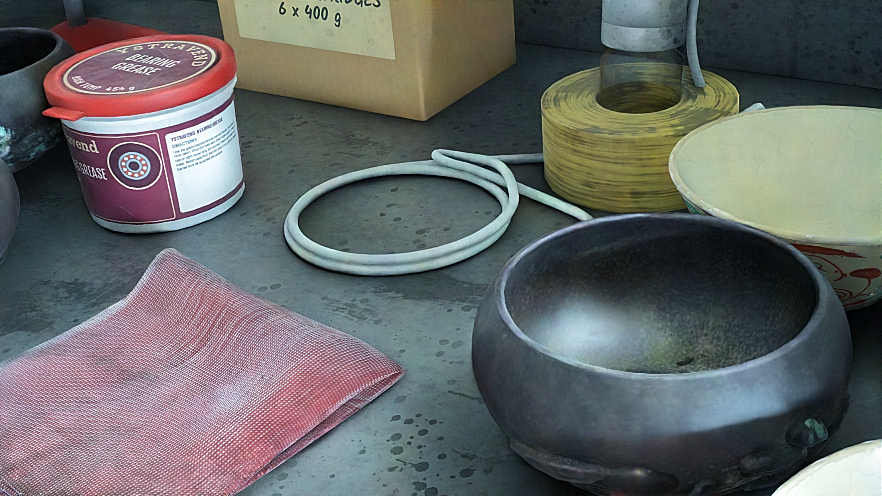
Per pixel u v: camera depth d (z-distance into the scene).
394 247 0.696
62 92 0.705
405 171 0.778
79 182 0.759
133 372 0.592
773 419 0.429
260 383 0.555
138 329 0.625
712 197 0.629
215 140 0.731
